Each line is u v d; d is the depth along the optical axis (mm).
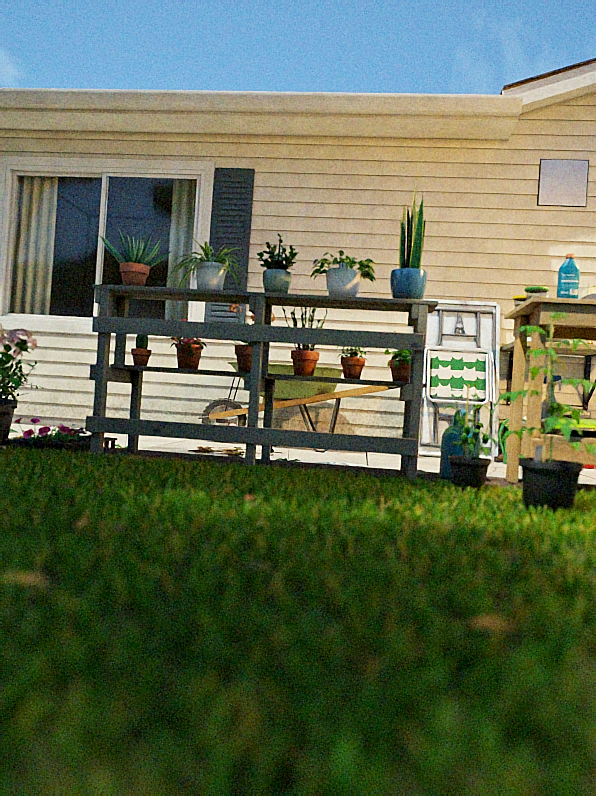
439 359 4572
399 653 692
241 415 4551
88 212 7692
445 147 4823
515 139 4769
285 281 2686
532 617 883
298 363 2934
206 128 4915
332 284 2653
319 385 4306
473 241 4797
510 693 613
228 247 4967
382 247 4860
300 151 4938
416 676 688
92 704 550
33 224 5391
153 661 651
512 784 472
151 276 7733
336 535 1454
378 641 799
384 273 4860
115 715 548
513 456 2886
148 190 6698
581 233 4712
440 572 1108
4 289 5215
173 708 569
